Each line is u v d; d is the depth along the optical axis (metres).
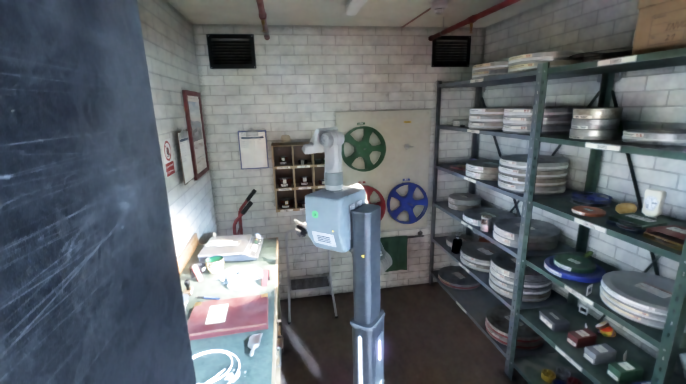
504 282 2.265
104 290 0.204
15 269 0.140
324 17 2.450
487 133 2.299
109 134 0.223
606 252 1.946
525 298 2.206
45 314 0.155
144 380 0.249
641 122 1.710
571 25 2.077
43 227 0.157
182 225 2.004
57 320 0.162
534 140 1.870
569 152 2.153
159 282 0.290
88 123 0.199
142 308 0.254
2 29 0.141
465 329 2.734
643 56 1.287
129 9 0.266
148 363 0.258
